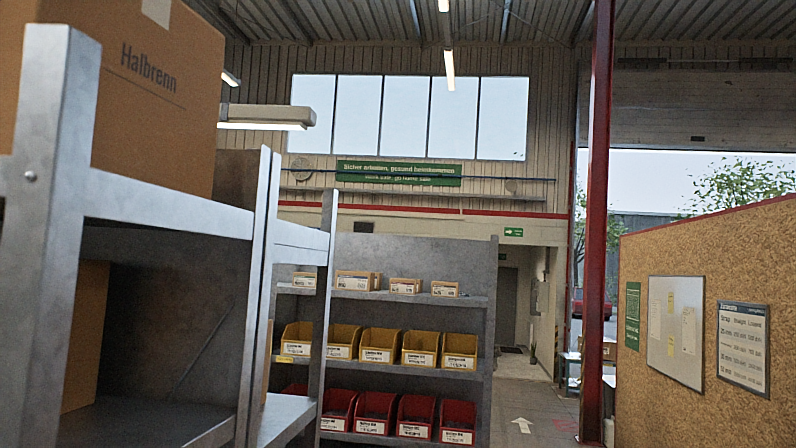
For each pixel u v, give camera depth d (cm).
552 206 963.2
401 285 233.2
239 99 1061.8
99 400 76.1
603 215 627.7
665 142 925.4
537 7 873.5
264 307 80.3
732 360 292.6
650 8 857.3
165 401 77.4
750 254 280.6
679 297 367.2
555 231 955.1
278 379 271.5
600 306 619.2
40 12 46.0
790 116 902.9
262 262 79.2
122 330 81.0
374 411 249.5
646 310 436.5
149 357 80.1
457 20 924.6
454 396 259.2
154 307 80.7
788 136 900.6
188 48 65.6
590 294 621.8
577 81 958.2
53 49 40.0
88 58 42.0
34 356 38.4
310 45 1039.0
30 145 39.6
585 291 620.5
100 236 82.9
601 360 606.9
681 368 358.3
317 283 118.6
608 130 630.6
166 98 62.0
